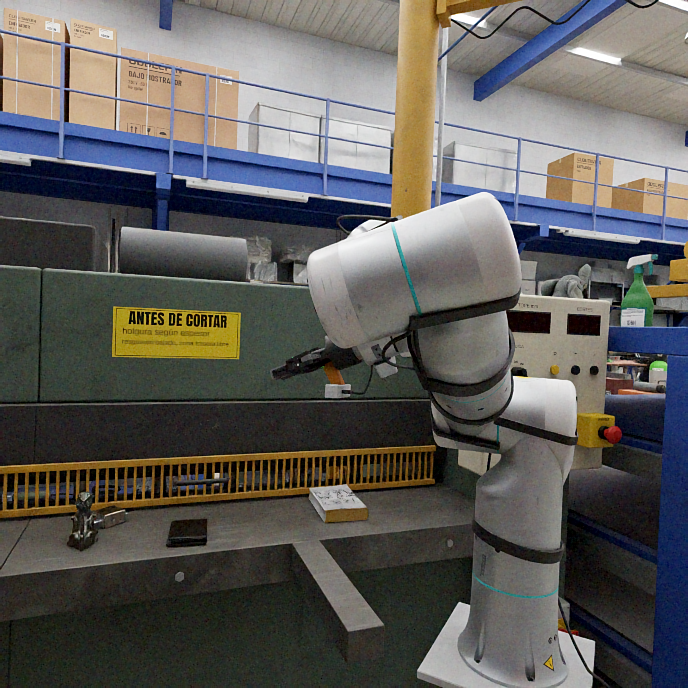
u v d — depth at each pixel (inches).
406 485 58.33
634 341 46.99
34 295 46.55
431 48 94.77
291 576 42.72
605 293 457.60
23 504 49.20
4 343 45.90
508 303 18.31
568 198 373.37
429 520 48.96
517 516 29.00
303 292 55.18
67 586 36.97
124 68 257.50
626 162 476.21
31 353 46.64
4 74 239.96
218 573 40.63
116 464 47.75
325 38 373.21
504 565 29.32
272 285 54.07
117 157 257.20
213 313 51.99
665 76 401.62
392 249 17.52
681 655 42.33
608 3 295.93
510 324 44.52
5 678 40.04
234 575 41.08
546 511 29.00
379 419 57.77
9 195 309.72
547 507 29.02
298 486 54.04
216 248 60.55
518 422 28.98
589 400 47.99
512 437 29.29
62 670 41.38
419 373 23.13
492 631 29.69
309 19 351.74
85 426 47.49
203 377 51.91
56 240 49.75
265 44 358.57
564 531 52.61
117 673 42.80
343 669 49.84
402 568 51.67
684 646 42.12
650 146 485.52
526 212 343.96
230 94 274.26
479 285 17.36
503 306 18.38
